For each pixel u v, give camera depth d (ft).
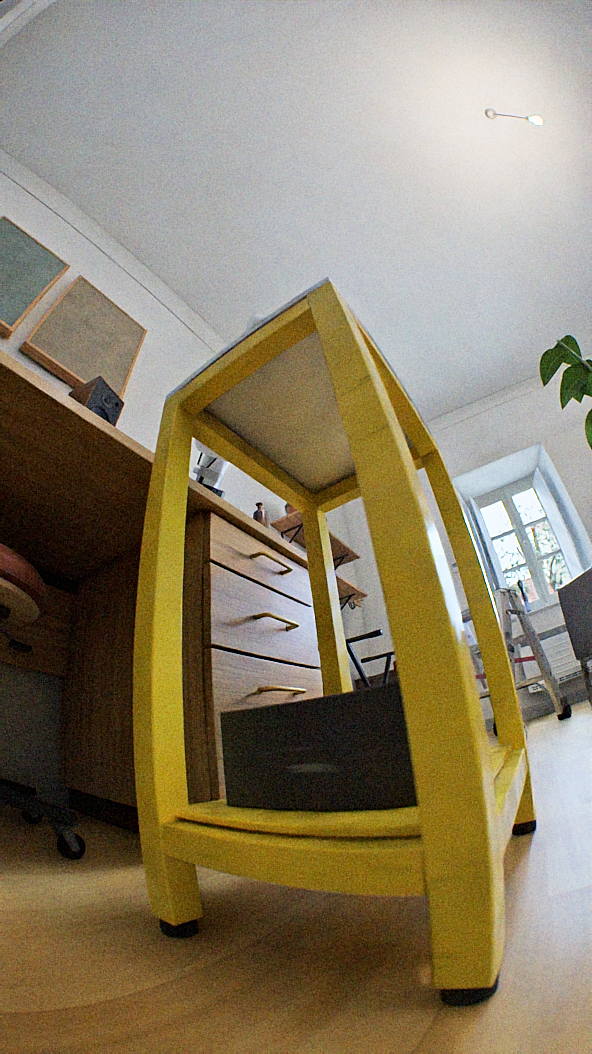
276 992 0.424
